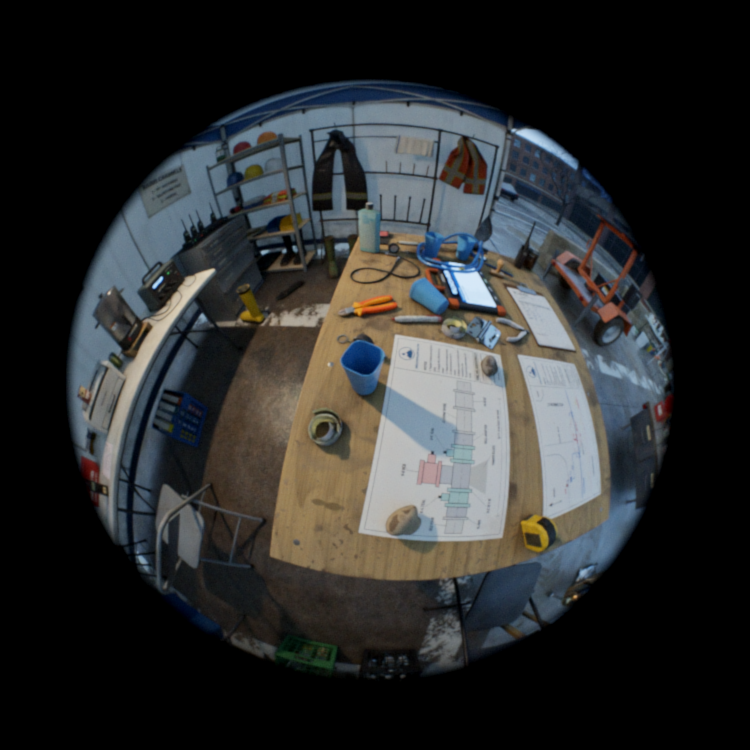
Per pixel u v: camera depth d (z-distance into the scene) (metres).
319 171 1.275
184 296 0.873
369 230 0.624
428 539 0.283
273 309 1.805
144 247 0.690
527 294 0.617
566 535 0.231
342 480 0.340
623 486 0.762
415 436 0.378
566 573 0.548
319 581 0.783
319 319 1.711
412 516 0.277
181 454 1.107
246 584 0.700
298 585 0.755
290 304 1.828
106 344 0.592
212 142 0.546
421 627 0.579
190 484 1.005
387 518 0.306
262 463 1.136
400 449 0.367
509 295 0.607
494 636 0.392
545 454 0.341
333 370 0.450
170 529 0.340
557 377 0.438
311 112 0.644
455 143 0.905
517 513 0.288
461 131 0.742
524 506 0.293
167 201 0.647
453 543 0.275
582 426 0.362
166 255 0.981
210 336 1.678
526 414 0.392
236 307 1.685
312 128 0.853
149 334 0.737
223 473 1.080
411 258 0.692
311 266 2.173
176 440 1.157
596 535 0.630
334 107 0.615
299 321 1.706
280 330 1.663
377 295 0.573
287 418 1.287
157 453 1.077
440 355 0.467
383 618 0.642
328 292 1.897
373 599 0.726
